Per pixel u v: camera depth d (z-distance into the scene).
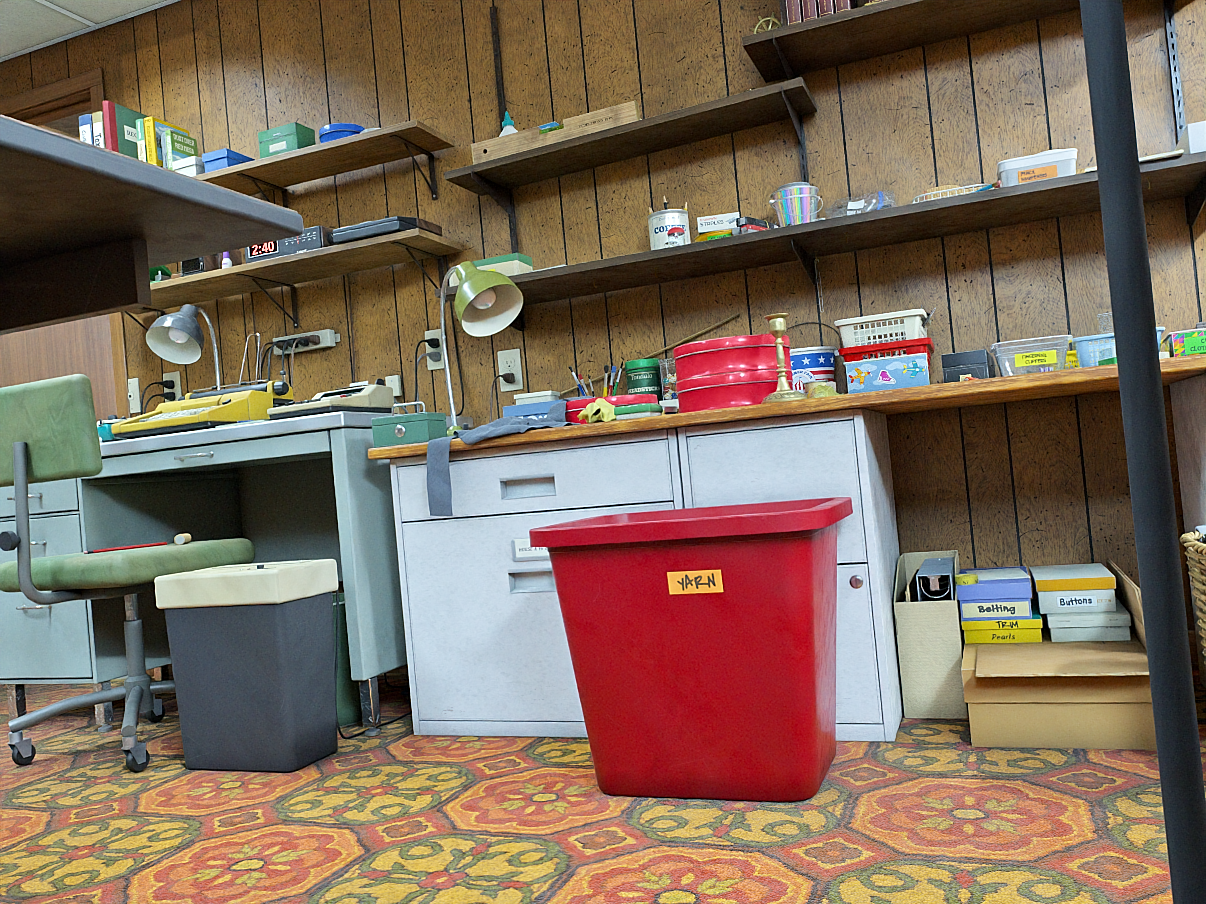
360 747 2.161
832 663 1.734
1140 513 0.160
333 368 3.011
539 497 2.101
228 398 2.558
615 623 1.639
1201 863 0.157
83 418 2.088
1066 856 1.275
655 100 2.618
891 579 2.052
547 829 1.548
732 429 1.944
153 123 3.006
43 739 2.539
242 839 1.633
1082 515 2.255
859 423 1.853
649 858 1.395
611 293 2.672
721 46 2.550
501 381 2.794
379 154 2.824
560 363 2.731
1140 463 0.159
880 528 1.950
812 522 1.499
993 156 2.313
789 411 1.861
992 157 2.314
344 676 2.367
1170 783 0.158
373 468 2.339
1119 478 2.226
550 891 1.314
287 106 3.060
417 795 1.782
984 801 1.495
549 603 2.096
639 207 2.639
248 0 3.109
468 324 2.267
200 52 3.183
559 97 2.720
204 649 2.069
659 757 1.635
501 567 2.137
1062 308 2.264
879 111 2.407
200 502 2.921
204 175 2.899
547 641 2.099
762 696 1.560
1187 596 2.181
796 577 1.528
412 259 2.852
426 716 2.213
